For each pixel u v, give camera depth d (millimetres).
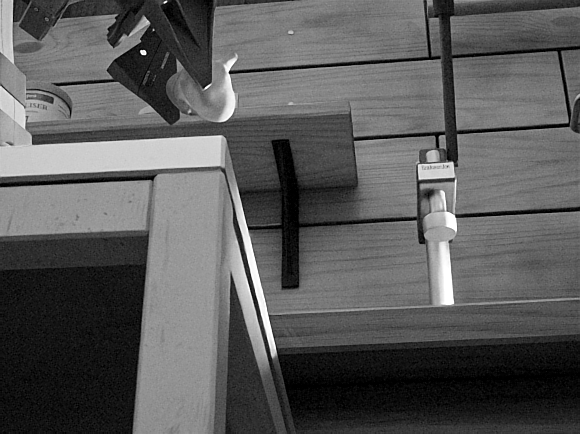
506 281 1437
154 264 363
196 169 383
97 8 1852
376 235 1496
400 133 1583
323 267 1478
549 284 1428
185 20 887
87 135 1430
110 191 382
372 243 1490
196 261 362
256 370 476
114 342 507
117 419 595
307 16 1722
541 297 1419
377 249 1484
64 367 533
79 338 503
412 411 696
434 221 1164
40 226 376
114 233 373
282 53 1687
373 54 1666
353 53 1672
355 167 1500
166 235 369
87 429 609
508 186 1514
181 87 905
